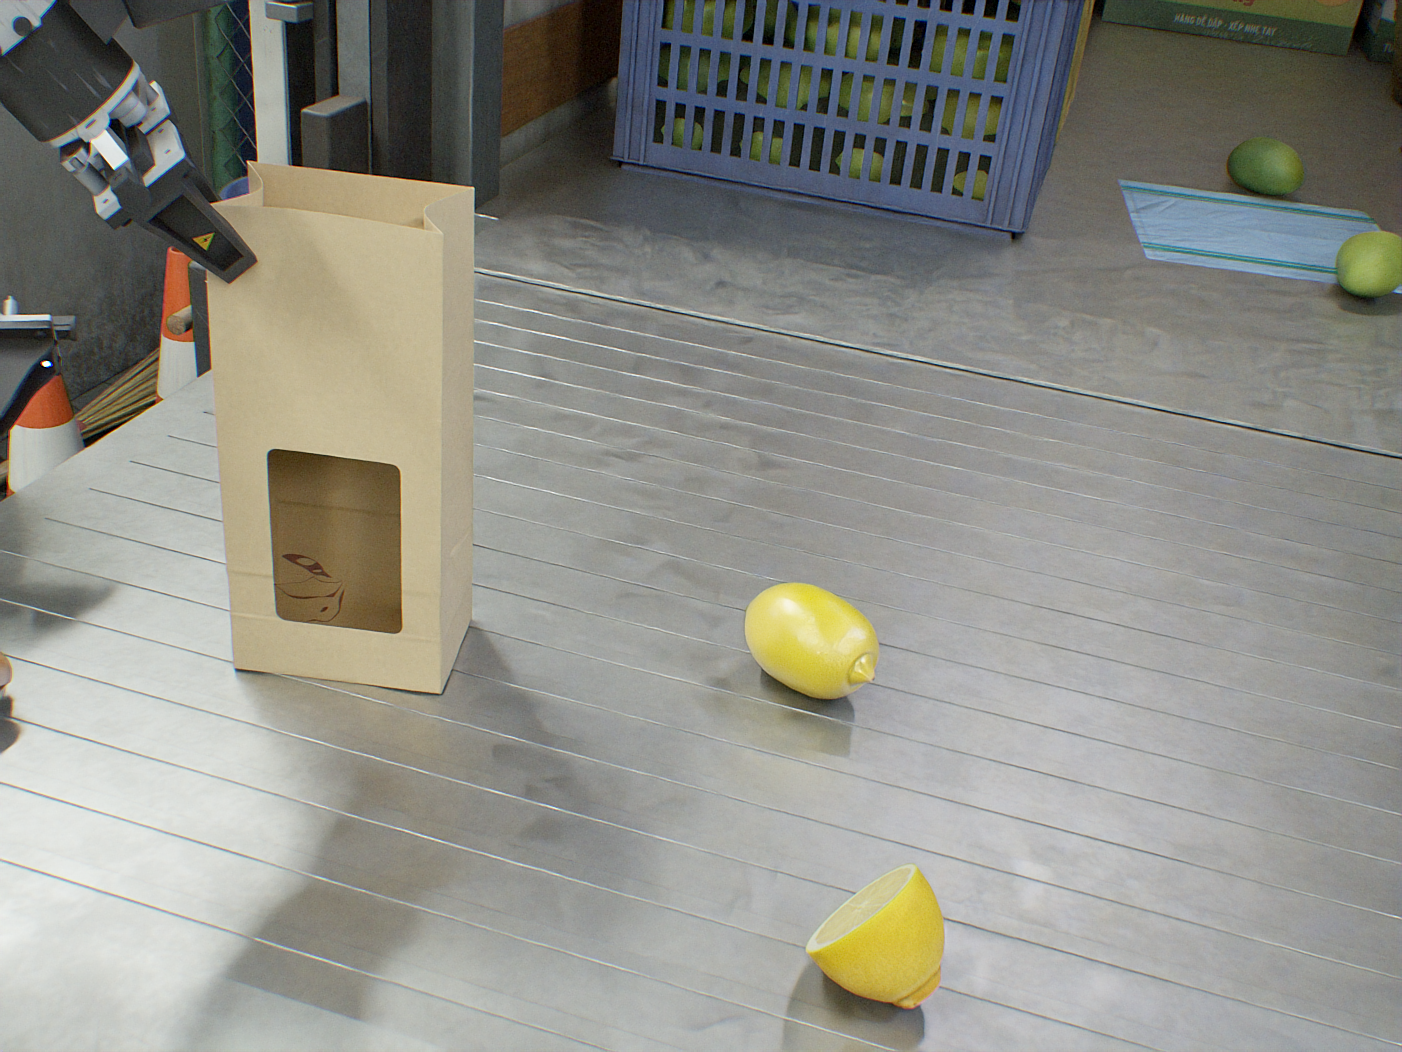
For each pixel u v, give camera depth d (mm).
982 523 1072
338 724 801
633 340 1313
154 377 2927
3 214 2563
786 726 838
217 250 701
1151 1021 671
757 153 1734
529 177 1712
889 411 1232
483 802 757
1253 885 759
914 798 793
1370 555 1086
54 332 876
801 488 1094
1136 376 1339
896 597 973
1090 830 782
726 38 1670
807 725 841
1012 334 1403
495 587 934
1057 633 953
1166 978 694
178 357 2388
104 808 725
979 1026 659
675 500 1060
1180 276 1623
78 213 2753
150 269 3004
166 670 829
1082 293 1541
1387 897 760
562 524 1012
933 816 782
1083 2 1818
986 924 714
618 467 1097
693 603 942
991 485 1130
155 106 691
